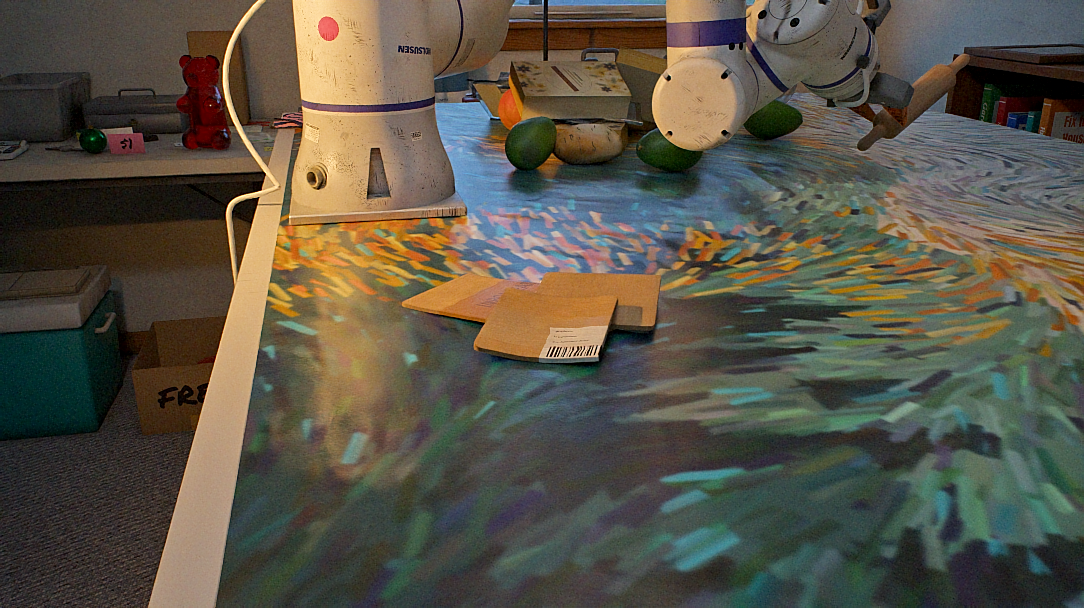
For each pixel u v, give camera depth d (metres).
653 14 2.956
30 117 2.330
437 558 0.445
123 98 2.536
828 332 0.725
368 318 0.752
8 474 2.219
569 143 1.329
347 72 1.006
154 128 2.478
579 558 0.445
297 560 0.443
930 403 0.606
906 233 1.001
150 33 2.621
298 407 0.598
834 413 0.592
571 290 0.777
